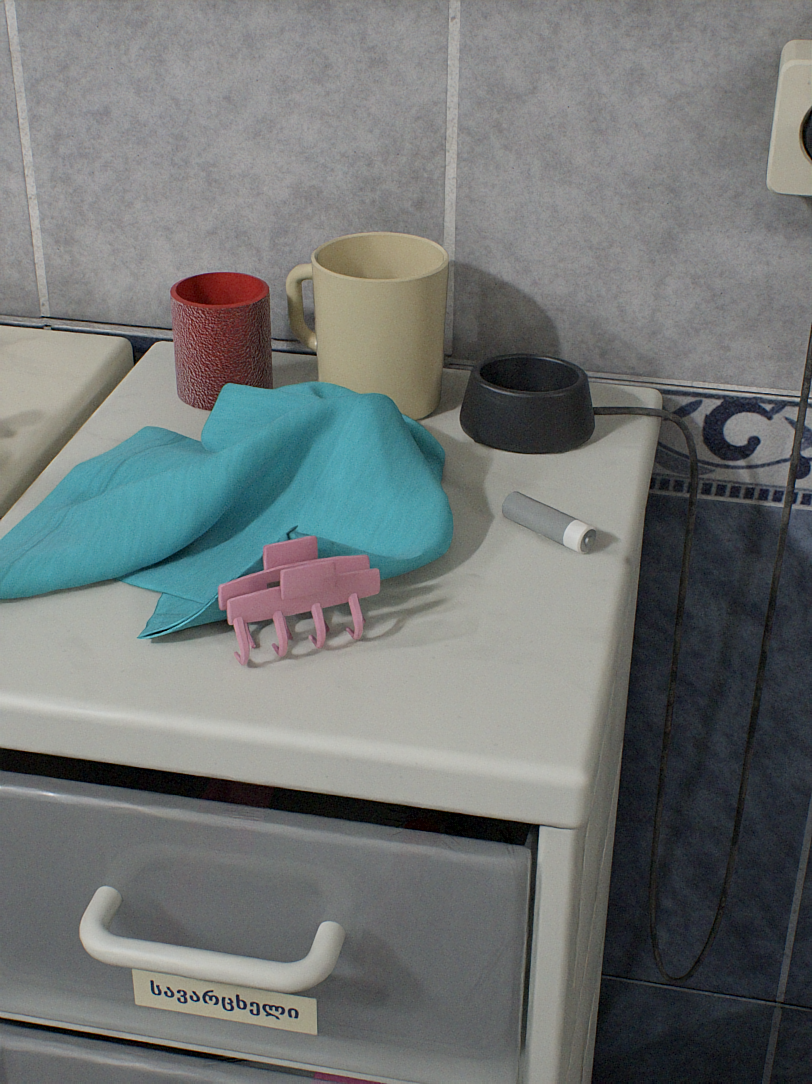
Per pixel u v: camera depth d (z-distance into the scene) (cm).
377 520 76.4
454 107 89.4
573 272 92.7
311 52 89.5
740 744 106.4
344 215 93.8
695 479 91.8
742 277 90.8
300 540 69.6
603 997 120.2
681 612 96.4
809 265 89.7
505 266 93.3
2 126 95.4
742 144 87.1
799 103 81.1
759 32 84.1
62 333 99.3
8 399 91.3
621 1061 123.1
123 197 96.1
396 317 85.2
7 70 93.6
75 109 94.0
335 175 92.7
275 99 91.2
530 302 94.1
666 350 93.9
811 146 81.4
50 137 95.2
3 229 98.7
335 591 69.2
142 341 100.6
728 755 107.0
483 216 92.1
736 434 95.5
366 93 90.0
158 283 98.4
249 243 95.9
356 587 69.5
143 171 95.0
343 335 86.2
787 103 81.2
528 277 93.4
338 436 78.5
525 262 92.9
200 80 91.6
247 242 95.9
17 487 85.0
